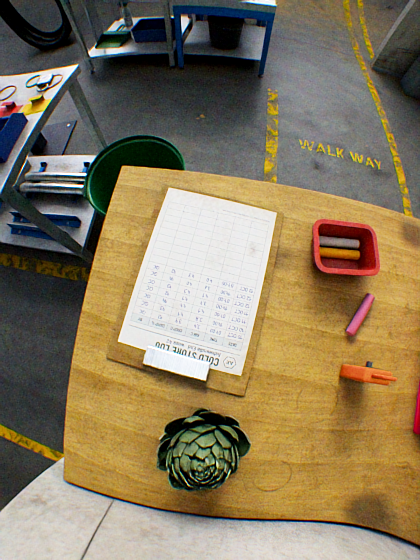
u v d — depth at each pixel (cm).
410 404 36.4
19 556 22.6
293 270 43.4
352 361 39.3
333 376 38.7
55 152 154.9
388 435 35.1
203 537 27.6
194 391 38.5
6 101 69.3
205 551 25.4
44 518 25.9
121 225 45.7
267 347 40.2
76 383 38.6
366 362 35.2
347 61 191.0
